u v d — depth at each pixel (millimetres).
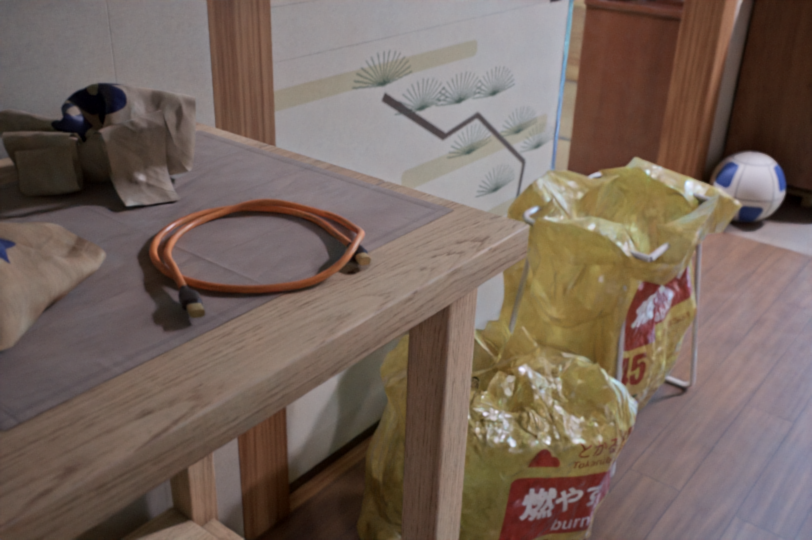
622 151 3000
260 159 906
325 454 1615
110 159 781
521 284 1607
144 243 711
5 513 426
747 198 2642
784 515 1544
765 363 2004
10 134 795
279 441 1430
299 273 670
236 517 1399
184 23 1032
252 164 891
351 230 746
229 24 1086
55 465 460
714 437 1745
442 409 813
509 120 1786
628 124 2952
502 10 1641
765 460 1683
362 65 1367
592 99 3005
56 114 936
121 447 475
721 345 2071
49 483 447
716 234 2674
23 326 562
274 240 724
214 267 675
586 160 3100
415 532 900
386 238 733
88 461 463
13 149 789
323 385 1544
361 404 1662
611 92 2952
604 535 1487
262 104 1172
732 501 1574
